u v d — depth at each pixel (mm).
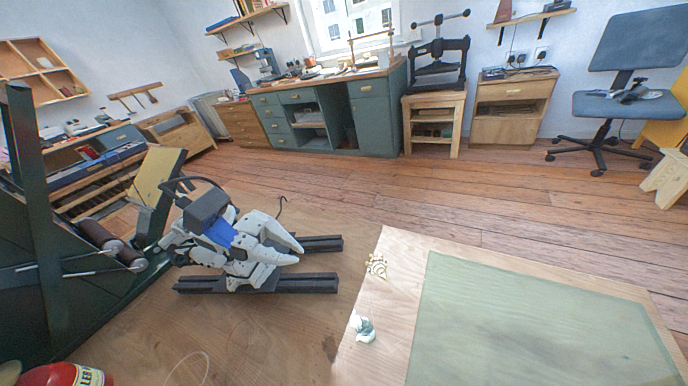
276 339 361
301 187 2168
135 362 380
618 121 1675
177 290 489
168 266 545
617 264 1017
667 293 892
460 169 1851
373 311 363
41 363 387
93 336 440
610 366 257
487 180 1669
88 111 2723
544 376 262
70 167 1578
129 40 2964
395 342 322
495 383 266
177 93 3526
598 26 1435
